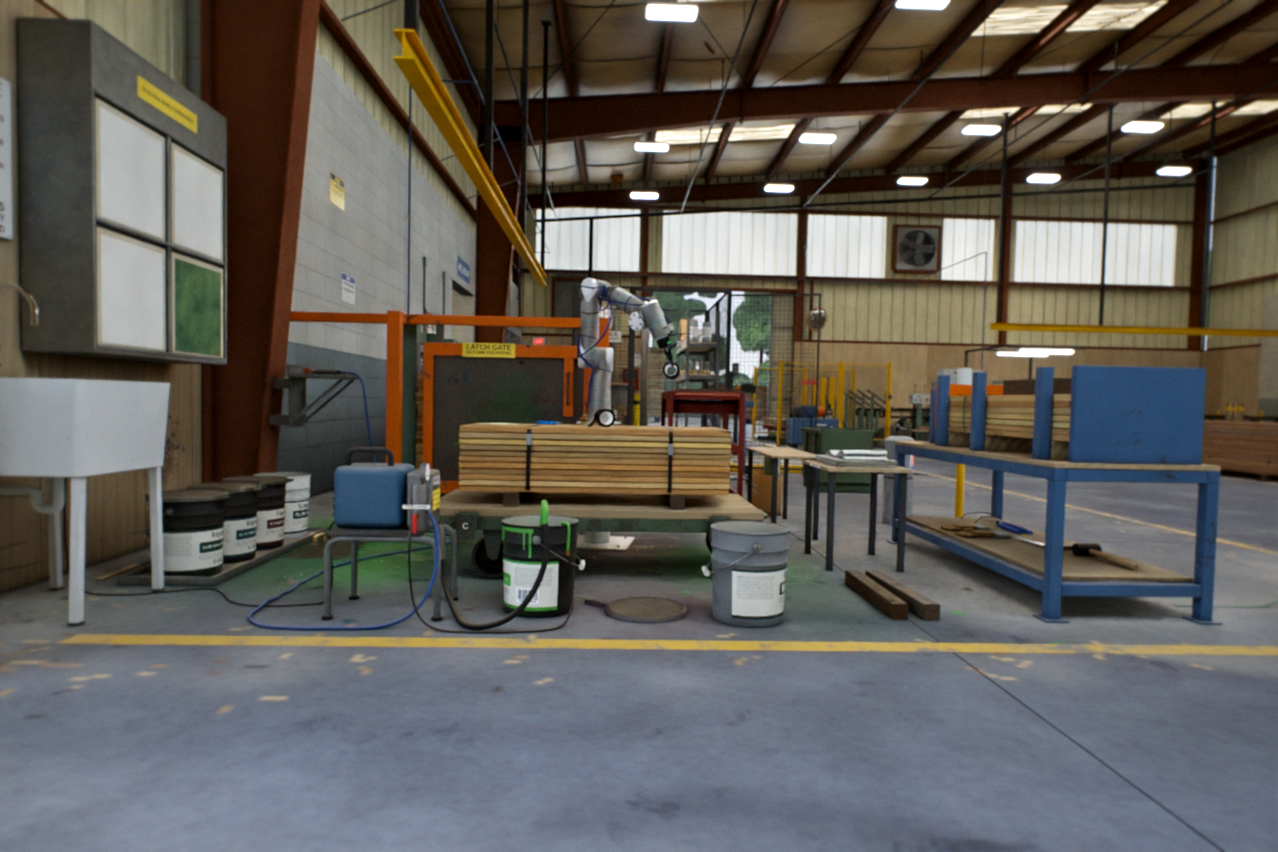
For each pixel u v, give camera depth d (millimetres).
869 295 20313
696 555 4283
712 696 2223
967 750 1905
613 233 19997
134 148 3507
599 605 3168
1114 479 3078
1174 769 1827
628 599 3227
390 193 8495
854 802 1643
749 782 1721
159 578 3256
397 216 8782
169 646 2562
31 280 3233
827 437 7474
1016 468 3356
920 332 20380
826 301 20261
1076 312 20501
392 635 2730
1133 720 2112
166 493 3544
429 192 10252
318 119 6422
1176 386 3090
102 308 3309
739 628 2903
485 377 5192
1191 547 4870
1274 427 9714
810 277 20215
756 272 20164
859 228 20234
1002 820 1584
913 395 15808
